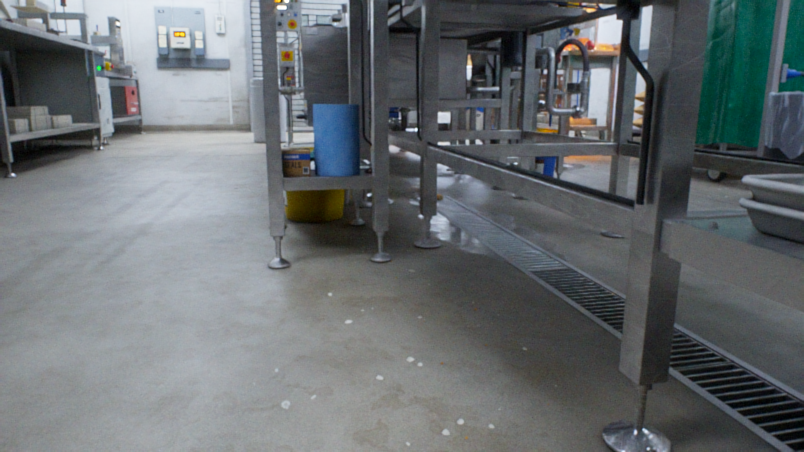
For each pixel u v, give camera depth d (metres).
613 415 0.842
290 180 1.528
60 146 5.484
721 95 3.113
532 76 2.560
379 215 1.602
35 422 0.814
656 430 0.781
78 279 1.461
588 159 4.463
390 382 0.938
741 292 1.383
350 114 1.539
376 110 1.538
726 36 3.066
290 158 1.535
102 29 7.185
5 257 1.658
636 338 0.725
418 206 2.477
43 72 4.950
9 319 1.193
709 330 1.154
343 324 1.179
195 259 1.648
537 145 1.816
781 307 1.283
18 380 0.935
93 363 0.998
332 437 0.785
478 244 1.833
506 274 1.520
